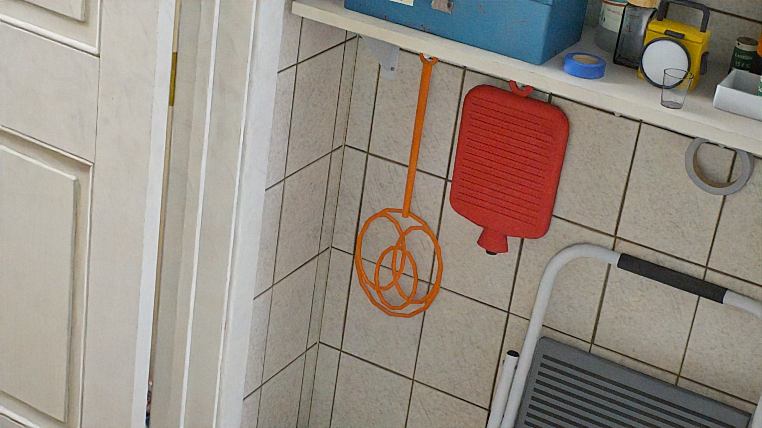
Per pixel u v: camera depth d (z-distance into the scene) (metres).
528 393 2.483
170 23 2.218
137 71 2.243
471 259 2.545
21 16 2.356
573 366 2.439
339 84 2.503
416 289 2.595
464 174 2.448
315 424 2.845
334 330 2.744
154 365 2.507
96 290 2.446
